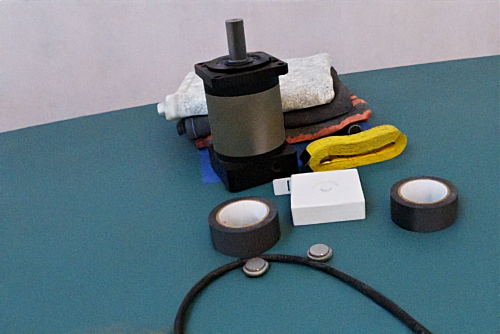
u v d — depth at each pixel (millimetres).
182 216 359
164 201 379
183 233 338
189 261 309
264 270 295
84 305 266
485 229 336
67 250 316
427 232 335
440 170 416
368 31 835
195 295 275
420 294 279
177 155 457
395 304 265
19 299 266
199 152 461
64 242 325
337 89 484
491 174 407
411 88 615
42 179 417
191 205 373
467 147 456
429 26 872
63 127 540
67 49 666
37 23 634
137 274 295
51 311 259
